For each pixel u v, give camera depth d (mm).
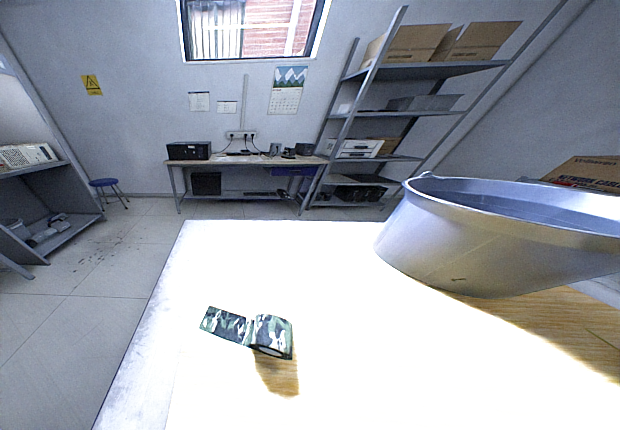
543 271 246
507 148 1536
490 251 264
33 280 1174
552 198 331
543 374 226
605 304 312
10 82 1082
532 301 319
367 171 2139
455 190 406
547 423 189
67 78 1634
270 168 1665
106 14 1343
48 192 1687
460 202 413
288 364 239
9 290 1103
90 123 1904
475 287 307
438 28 1103
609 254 206
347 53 1429
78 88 1685
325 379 224
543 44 1343
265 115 1769
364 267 401
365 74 1337
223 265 412
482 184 386
